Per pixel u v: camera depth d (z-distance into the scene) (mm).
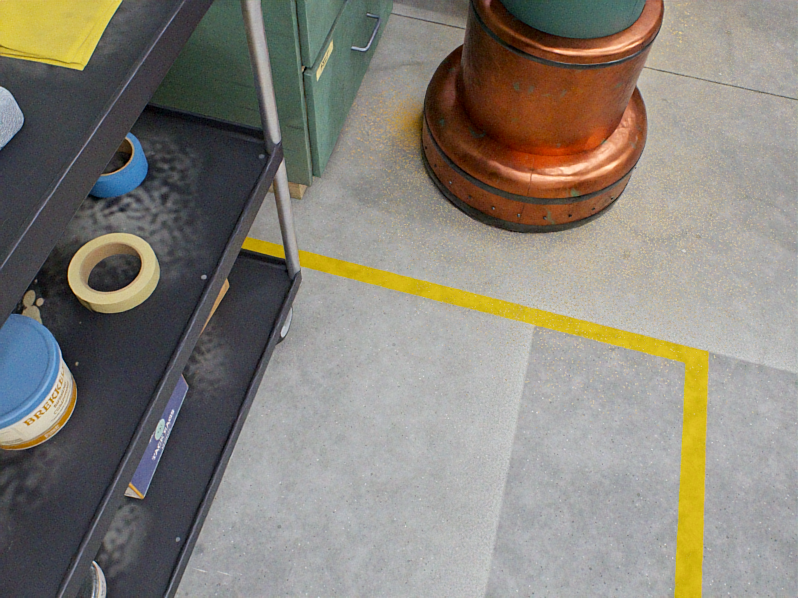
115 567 1065
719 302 1550
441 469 1322
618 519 1289
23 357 758
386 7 1814
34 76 629
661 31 2033
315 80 1353
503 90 1385
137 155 994
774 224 1675
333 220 1617
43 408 760
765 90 1922
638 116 1567
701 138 1814
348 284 1528
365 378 1413
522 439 1361
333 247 1577
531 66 1304
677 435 1381
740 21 2076
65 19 664
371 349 1448
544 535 1268
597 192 1512
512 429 1371
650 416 1400
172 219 982
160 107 1065
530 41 1271
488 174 1489
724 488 1330
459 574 1226
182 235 969
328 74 1432
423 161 1726
